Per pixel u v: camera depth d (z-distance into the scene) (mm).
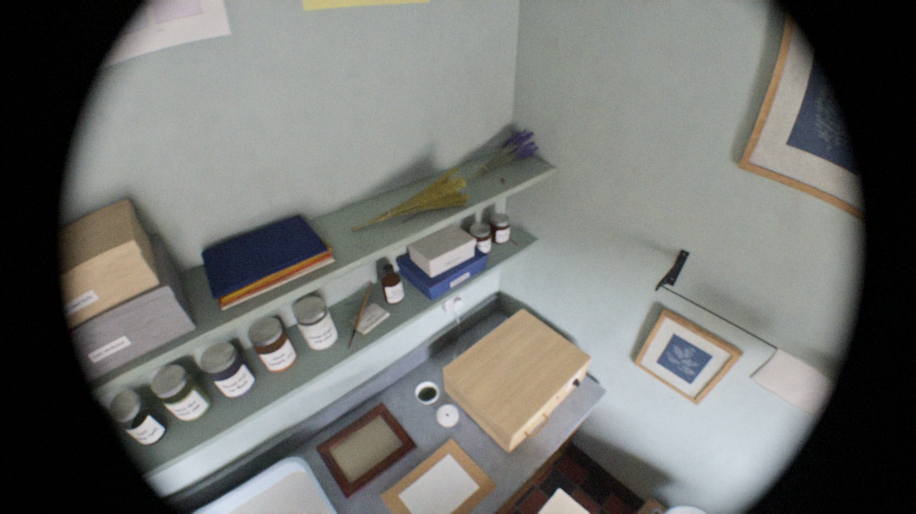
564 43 898
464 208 869
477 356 1288
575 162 1041
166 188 593
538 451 1146
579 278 1233
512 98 1107
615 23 777
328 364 841
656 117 808
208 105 580
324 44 666
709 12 623
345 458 1107
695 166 788
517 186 968
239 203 702
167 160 574
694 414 1080
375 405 1291
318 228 803
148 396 728
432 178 1007
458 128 1015
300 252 665
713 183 772
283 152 716
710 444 1071
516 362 1265
